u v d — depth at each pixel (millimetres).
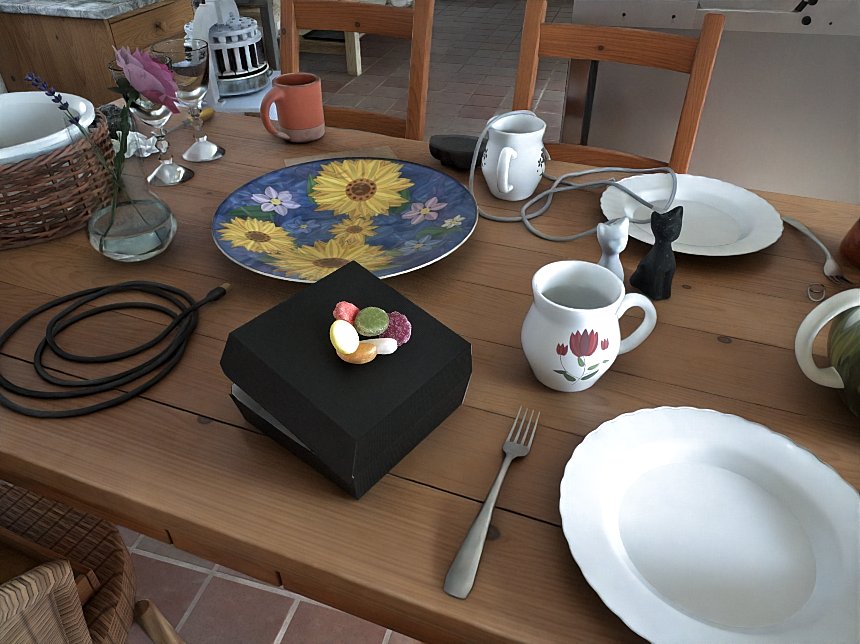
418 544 517
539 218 957
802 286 812
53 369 689
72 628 686
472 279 826
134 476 572
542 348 621
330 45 4031
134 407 642
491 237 912
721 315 763
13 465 605
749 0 1359
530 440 603
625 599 453
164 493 558
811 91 1438
